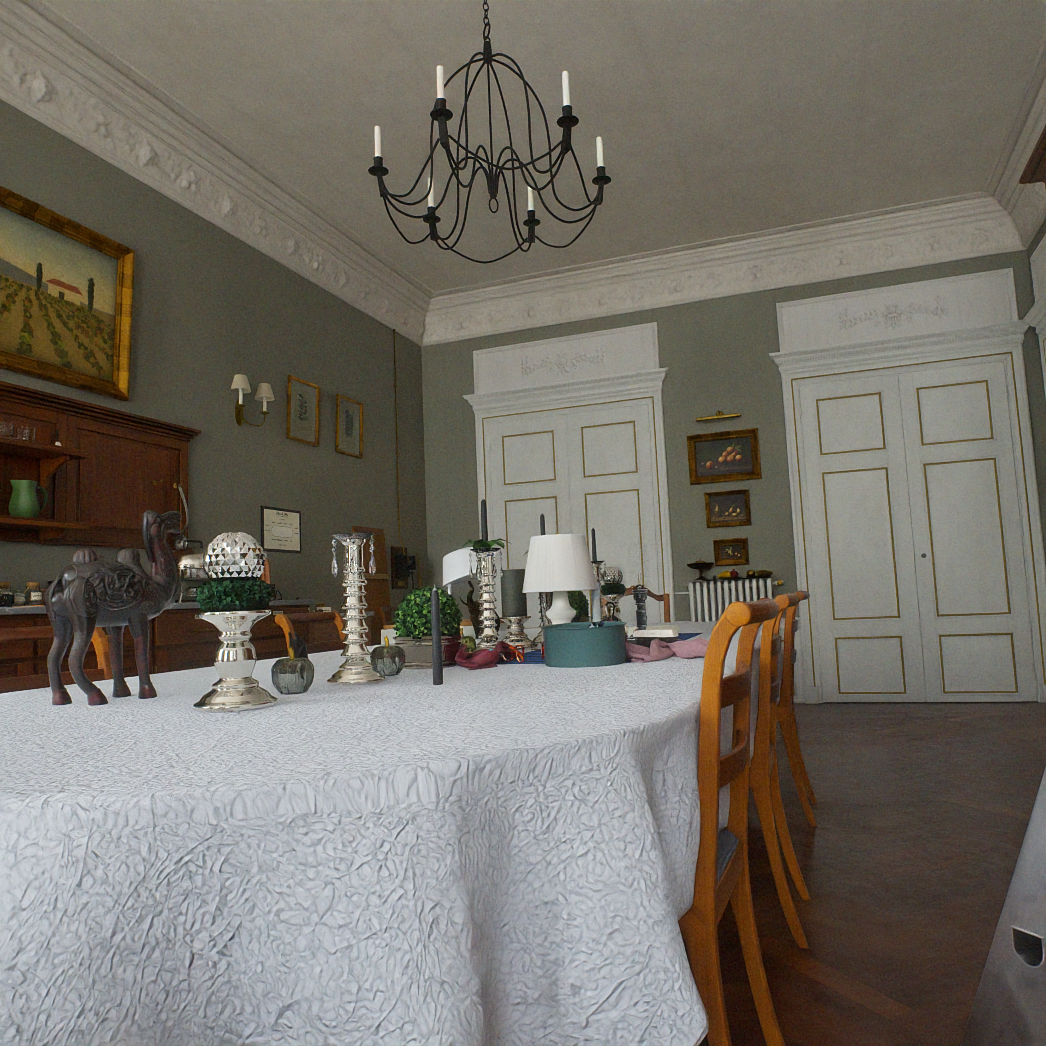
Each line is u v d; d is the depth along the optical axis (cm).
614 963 89.3
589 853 90.9
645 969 89.9
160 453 442.6
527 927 89.1
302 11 371.9
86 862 71.2
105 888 71.1
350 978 77.0
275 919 77.0
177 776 80.2
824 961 189.9
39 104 381.0
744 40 405.1
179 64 403.9
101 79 399.8
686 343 671.0
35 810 72.3
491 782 86.7
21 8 353.7
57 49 375.9
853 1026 160.7
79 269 397.4
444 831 81.6
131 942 71.7
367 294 659.7
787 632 307.3
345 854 77.8
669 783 110.7
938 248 603.9
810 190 564.3
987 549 581.9
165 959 73.5
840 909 220.3
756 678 223.2
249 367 521.6
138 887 72.4
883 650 601.3
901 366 608.9
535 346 716.9
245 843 76.0
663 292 676.9
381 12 375.2
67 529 364.3
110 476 409.4
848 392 623.5
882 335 616.3
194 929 74.9
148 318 442.7
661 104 457.3
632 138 491.0
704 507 655.7
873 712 556.2
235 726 114.5
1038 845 80.8
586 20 386.7
